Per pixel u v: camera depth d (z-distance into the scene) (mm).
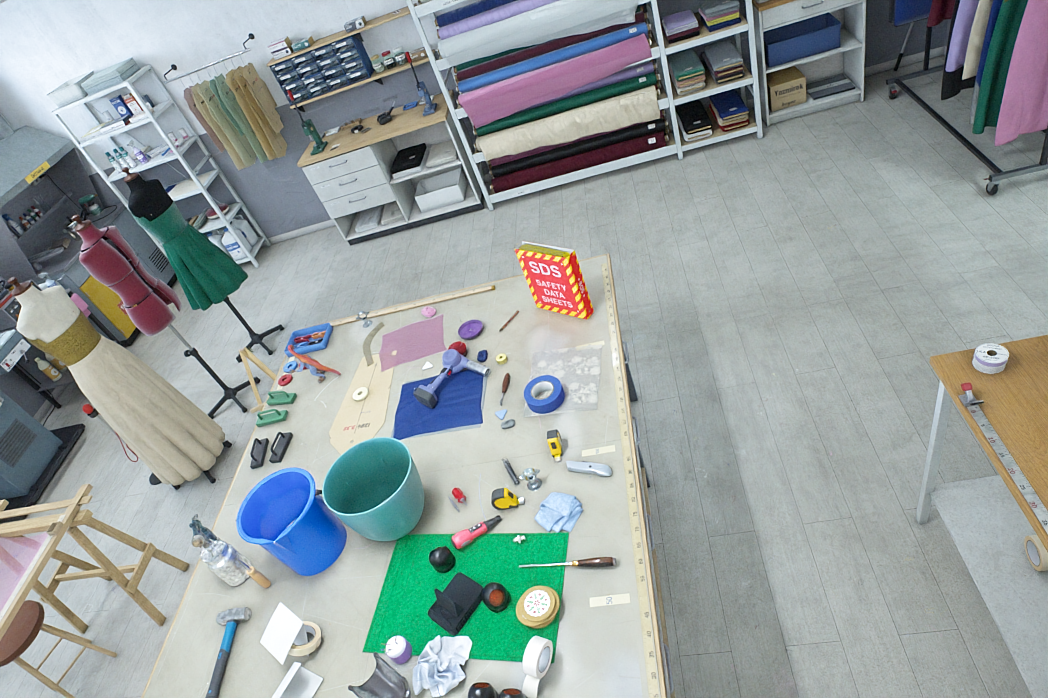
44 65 5192
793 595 2390
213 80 5049
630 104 4666
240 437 4212
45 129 5582
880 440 2726
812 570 2433
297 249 6026
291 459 2509
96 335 3437
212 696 1828
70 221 5425
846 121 4585
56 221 5797
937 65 4737
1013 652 1859
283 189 5899
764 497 2715
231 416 4418
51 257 5441
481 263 4788
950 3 3696
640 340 3651
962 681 2025
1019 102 3262
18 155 5167
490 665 1663
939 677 2054
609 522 1855
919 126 4257
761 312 3499
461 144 5129
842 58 4866
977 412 1721
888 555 2380
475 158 5015
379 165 5113
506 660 1655
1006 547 2069
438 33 4522
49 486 4531
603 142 4987
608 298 2590
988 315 2999
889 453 2670
